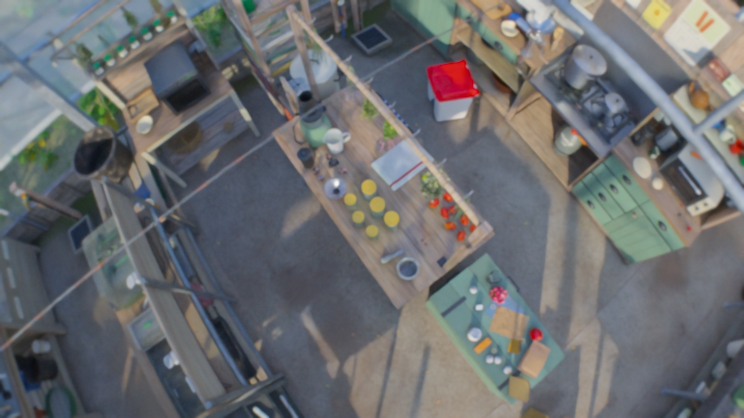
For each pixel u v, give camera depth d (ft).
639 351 9.154
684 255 9.988
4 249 8.339
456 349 9.359
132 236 6.281
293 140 7.989
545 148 10.961
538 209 10.500
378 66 12.060
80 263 10.048
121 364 9.124
